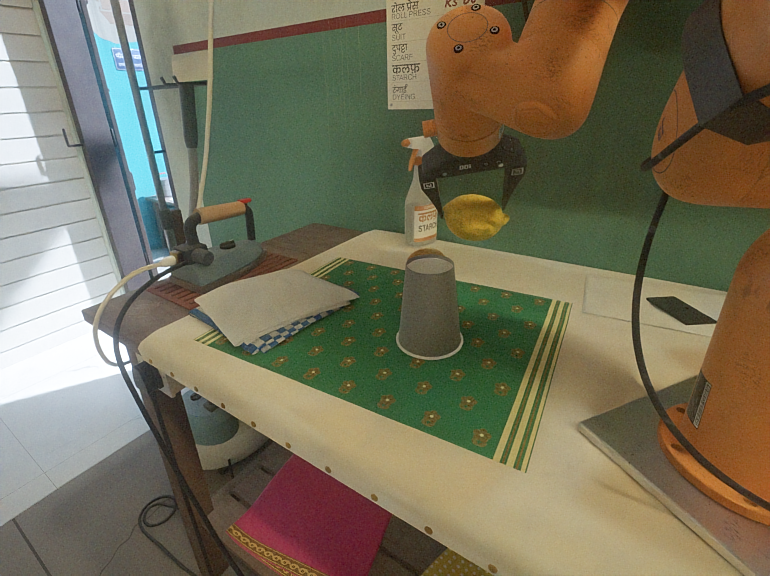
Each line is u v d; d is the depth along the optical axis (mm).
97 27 2790
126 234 2172
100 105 1951
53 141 1901
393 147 969
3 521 1194
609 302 620
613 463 353
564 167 772
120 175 2089
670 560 278
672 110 254
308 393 450
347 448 384
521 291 667
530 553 291
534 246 858
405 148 952
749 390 283
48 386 1777
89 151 1951
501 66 319
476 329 562
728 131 202
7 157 1774
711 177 235
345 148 1051
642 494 325
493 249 913
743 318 283
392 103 926
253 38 1100
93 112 1933
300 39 1014
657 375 460
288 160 1182
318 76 1022
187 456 880
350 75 968
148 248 2308
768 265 267
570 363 486
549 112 313
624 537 294
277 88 1112
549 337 538
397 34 864
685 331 538
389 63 897
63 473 1349
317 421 414
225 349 534
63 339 2098
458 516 322
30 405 1665
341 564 851
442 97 375
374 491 371
